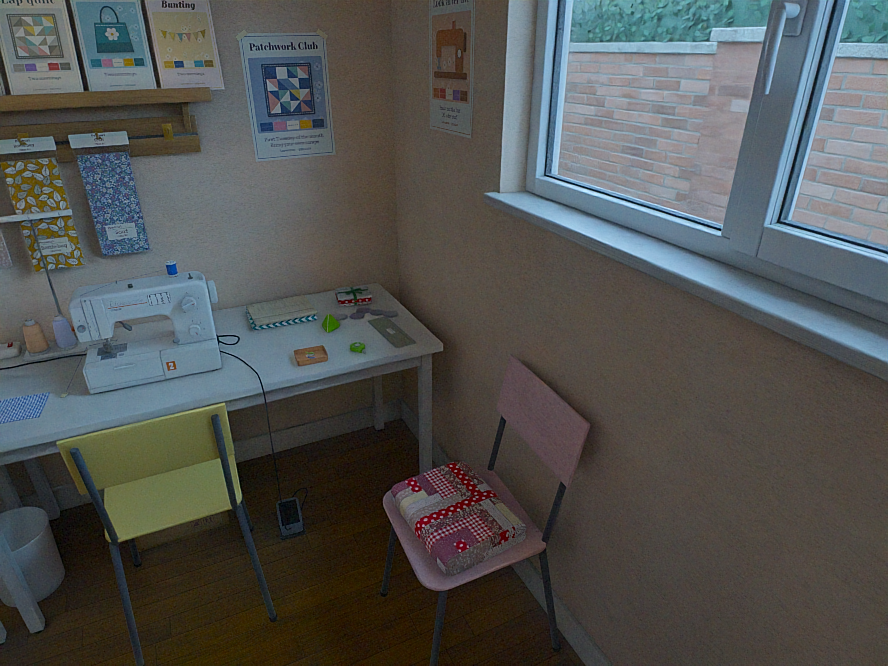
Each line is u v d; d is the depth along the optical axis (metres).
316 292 2.367
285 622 1.813
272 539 2.125
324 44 1.987
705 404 1.103
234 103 1.941
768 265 1.015
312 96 2.040
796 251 0.940
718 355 1.052
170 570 1.992
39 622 1.744
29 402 1.624
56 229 1.810
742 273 1.051
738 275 1.042
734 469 1.069
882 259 0.826
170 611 1.844
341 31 1.995
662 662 1.375
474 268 1.856
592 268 1.327
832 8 0.844
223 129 1.959
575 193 1.457
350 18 1.990
